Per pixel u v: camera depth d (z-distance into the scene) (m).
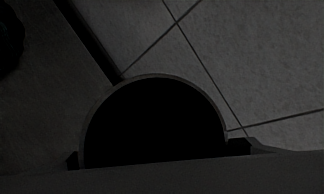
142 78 0.122
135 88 0.121
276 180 0.077
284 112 0.403
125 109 0.120
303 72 0.351
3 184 0.085
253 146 0.130
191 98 0.129
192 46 0.453
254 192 0.072
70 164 0.128
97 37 0.638
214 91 0.476
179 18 0.439
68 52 0.543
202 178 0.081
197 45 0.445
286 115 0.404
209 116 0.132
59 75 0.526
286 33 0.338
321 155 0.091
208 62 0.448
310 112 0.375
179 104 0.127
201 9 0.402
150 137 0.123
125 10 0.518
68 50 0.543
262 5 0.339
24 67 0.498
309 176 0.078
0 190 0.082
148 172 0.087
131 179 0.083
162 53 0.514
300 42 0.333
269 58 0.371
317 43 0.320
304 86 0.360
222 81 0.450
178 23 0.447
